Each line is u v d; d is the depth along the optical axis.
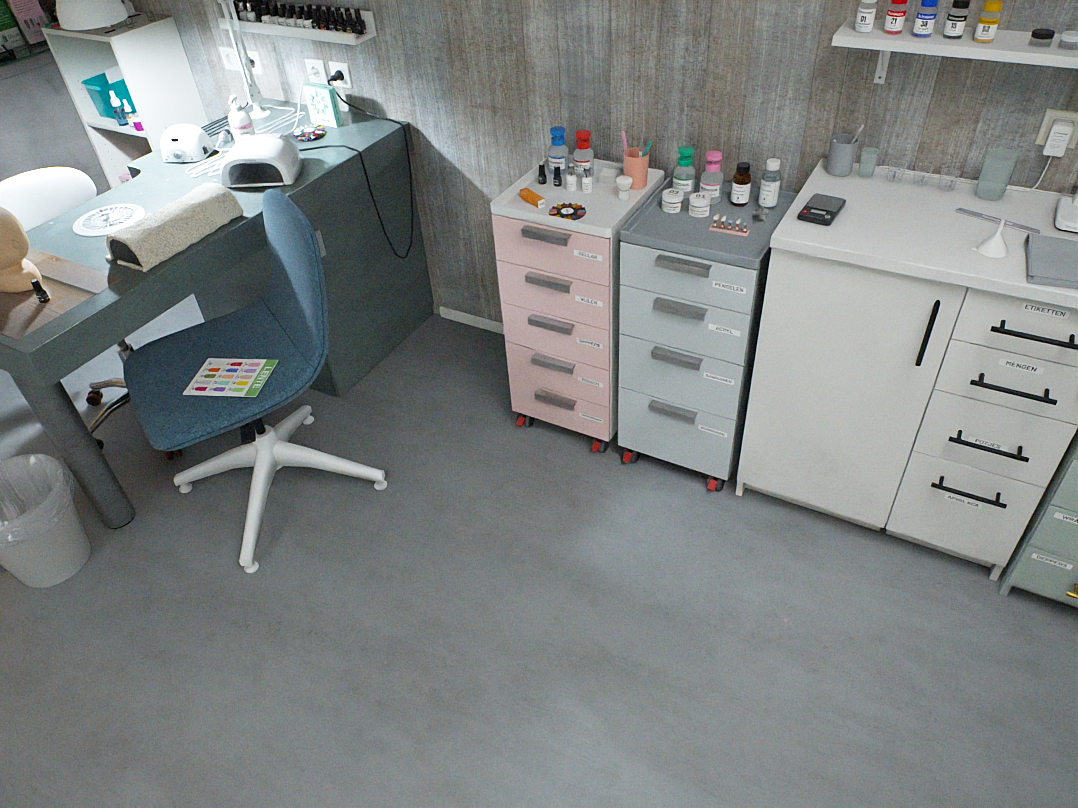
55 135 3.106
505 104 2.489
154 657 2.082
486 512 2.405
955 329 1.736
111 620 2.179
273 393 2.061
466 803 1.754
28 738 1.928
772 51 2.010
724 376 2.130
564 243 2.092
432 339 3.109
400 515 2.415
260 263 2.598
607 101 2.313
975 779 1.733
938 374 1.820
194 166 2.514
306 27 2.574
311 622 2.138
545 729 1.874
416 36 2.500
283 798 1.785
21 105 2.967
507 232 2.201
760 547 2.247
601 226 2.038
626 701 1.916
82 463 2.255
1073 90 1.752
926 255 1.695
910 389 1.877
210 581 2.263
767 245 1.919
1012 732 1.807
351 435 2.705
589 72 2.287
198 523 2.435
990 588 2.102
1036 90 1.785
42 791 1.827
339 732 1.896
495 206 2.163
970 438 1.877
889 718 1.848
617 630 2.067
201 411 2.016
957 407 1.846
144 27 2.880
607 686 1.949
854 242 1.753
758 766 1.781
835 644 2.002
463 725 1.892
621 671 1.977
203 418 2.000
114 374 3.049
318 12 2.574
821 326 1.893
